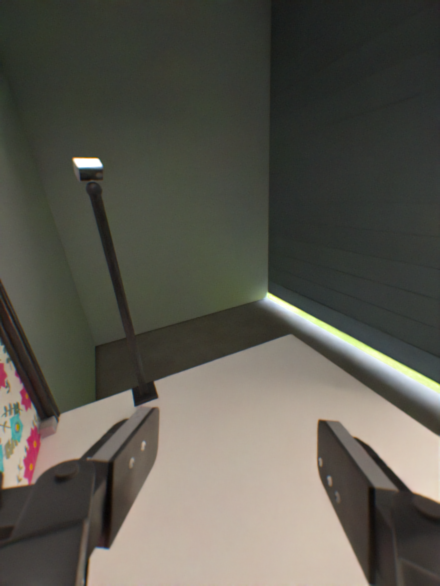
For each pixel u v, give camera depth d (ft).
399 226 5.101
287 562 1.132
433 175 4.411
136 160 6.538
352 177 5.736
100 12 5.375
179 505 1.363
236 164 7.718
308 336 7.340
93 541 0.195
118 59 5.739
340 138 5.805
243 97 7.162
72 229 6.437
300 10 6.013
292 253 8.191
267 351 2.555
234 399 2.008
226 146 7.409
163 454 1.632
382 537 0.183
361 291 6.212
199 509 1.340
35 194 4.895
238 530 1.247
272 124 7.659
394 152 4.876
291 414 1.840
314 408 1.874
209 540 1.221
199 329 8.173
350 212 5.986
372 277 5.876
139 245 7.277
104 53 5.607
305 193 7.113
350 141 5.616
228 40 6.545
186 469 1.534
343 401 1.914
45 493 0.173
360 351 6.535
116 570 1.152
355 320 6.547
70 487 0.179
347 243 6.260
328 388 2.043
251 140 7.672
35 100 5.385
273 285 9.560
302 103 6.539
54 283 4.557
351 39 5.137
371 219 5.577
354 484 0.215
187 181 7.260
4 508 0.180
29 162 5.118
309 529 1.231
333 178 6.179
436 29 3.999
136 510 1.358
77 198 6.265
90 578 1.136
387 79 4.715
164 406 1.996
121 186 6.587
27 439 1.614
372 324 6.160
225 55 6.627
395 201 5.068
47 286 4.036
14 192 3.592
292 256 8.233
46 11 5.050
